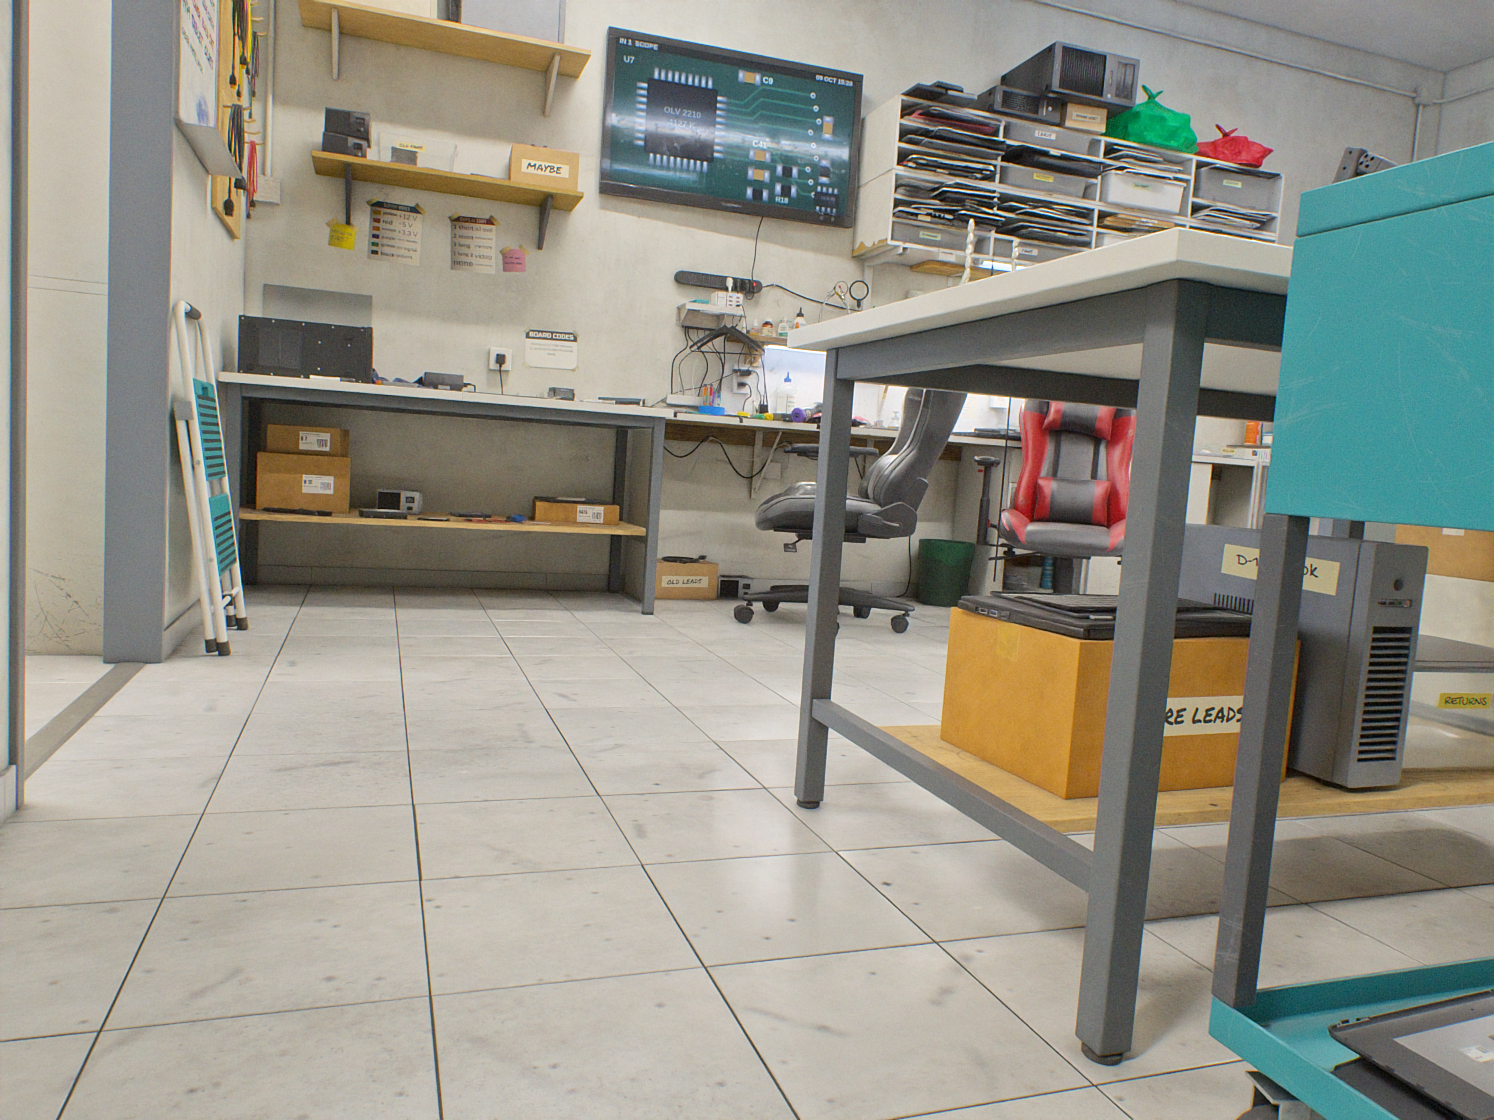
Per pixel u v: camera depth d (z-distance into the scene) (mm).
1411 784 1456
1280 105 5264
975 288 1182
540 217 4084
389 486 4030
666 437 4354
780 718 2348
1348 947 1334
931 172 4287
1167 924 1368
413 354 4009
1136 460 993
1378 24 5096
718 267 4377
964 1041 1050
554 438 4223
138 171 2362
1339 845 1730
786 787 1850
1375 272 749
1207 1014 1138
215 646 2600
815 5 4398
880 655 3247
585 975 1132
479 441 4125
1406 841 1774
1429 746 1698
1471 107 5465
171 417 2557
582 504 3962
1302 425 804
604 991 1101
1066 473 4267
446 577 4128
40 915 1186
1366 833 1803
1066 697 1280
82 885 1270
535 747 1989
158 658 2479
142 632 2462
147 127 2359
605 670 2745
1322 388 788
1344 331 772
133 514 2430
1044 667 1320
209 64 2837
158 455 2435
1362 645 1364
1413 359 719
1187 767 1351
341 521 3462
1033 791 1304
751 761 1992
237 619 2959
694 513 4454
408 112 3914
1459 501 685
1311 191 803
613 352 4266
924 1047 1034
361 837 1482
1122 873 1000
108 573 2426
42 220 2397
